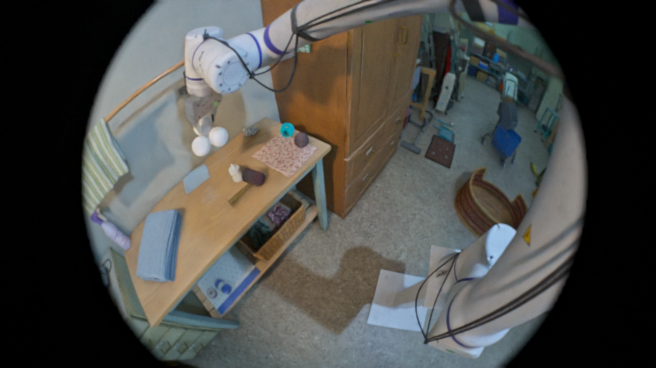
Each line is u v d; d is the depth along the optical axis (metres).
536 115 3.143
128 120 0.416
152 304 0.376
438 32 2.374
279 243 1.106
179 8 0.347
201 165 0.816
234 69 0.307
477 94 3.354
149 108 0.487
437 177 1.799
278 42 0.312
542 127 2.357
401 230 1.455
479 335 0.186
